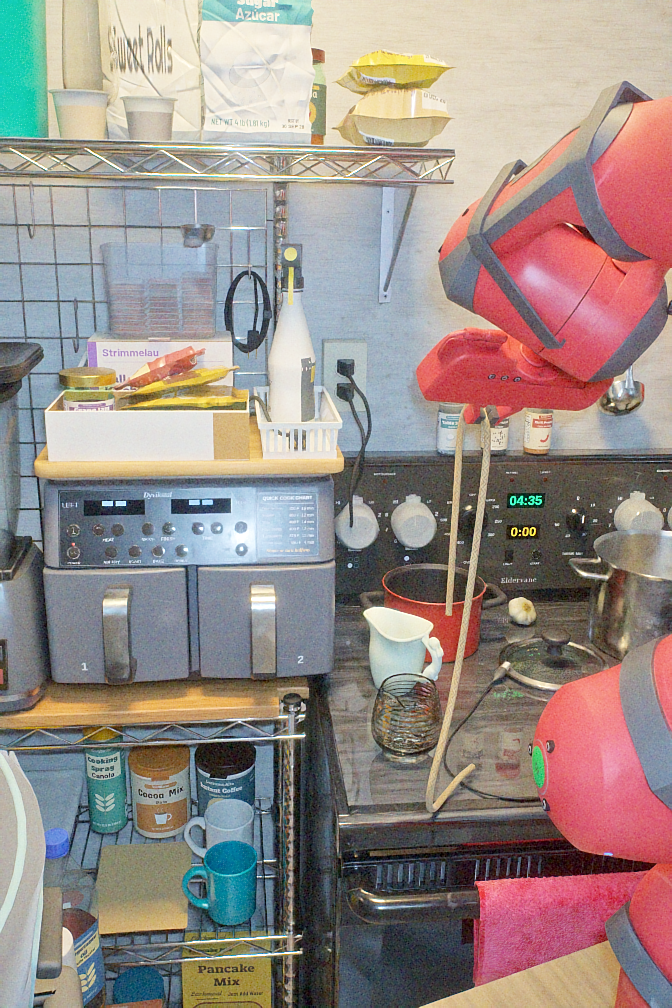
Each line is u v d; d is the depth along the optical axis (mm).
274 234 1404
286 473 1221
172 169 1431
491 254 687
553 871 1096
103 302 1423
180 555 1221
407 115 1178
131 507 1219
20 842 716
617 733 494
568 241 715
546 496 1584
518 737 1221
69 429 1182
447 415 1529
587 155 550
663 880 591
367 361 1557
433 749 1190
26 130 1164
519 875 1119
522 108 1458
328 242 1490
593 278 709
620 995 607
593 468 1577
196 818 1532
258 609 1181
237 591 1235
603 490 1592
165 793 1587
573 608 1610
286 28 1116
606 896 1035
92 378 1202
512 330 747
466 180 1483
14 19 1114
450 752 1185
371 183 1293
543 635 1379
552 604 1625
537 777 533
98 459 1197
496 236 671
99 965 1278
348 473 1533
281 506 1240
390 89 1178
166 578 1221
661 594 1366
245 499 1236
